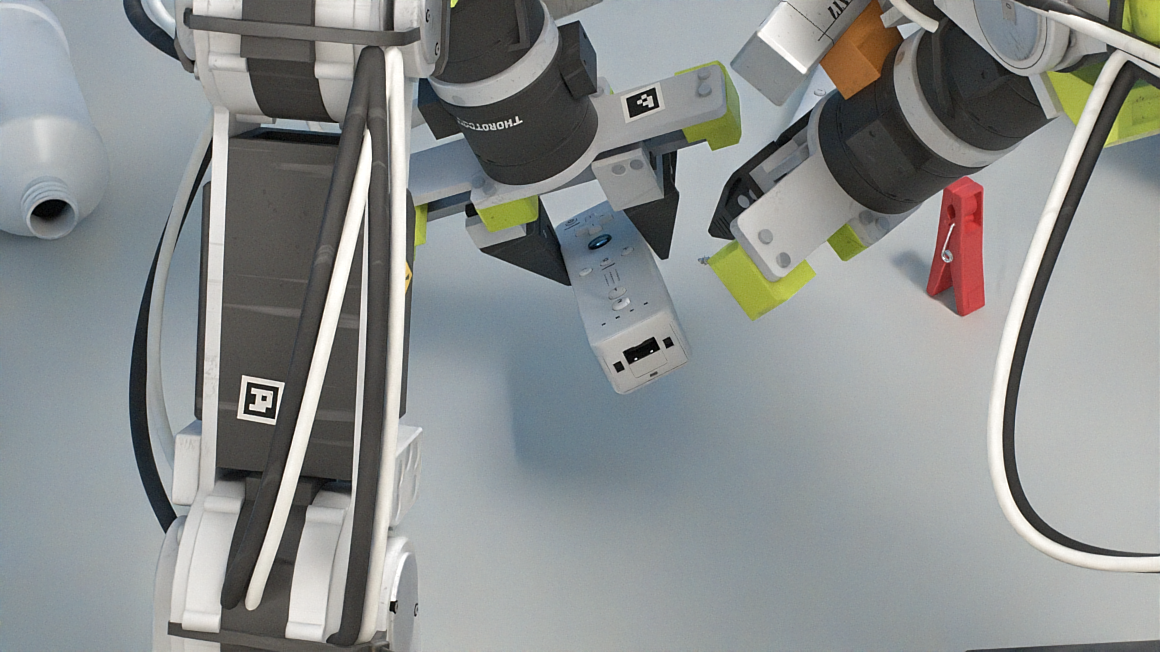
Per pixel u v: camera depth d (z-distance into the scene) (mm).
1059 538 913
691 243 1395
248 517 904
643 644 1165
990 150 1036
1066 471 1249
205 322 910
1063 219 895
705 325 1341
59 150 1371
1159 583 1190
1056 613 1176
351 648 884
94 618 1184
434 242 1400
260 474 915
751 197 1111
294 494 908
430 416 1289
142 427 1023
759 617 1177
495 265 1383
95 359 1328
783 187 1058
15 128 1367
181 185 1051
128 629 1178
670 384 1305
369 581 883
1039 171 1441
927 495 1238
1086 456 1258
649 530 1223
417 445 940
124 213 1425
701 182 1438
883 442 1268
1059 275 1368
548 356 1323
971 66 994
